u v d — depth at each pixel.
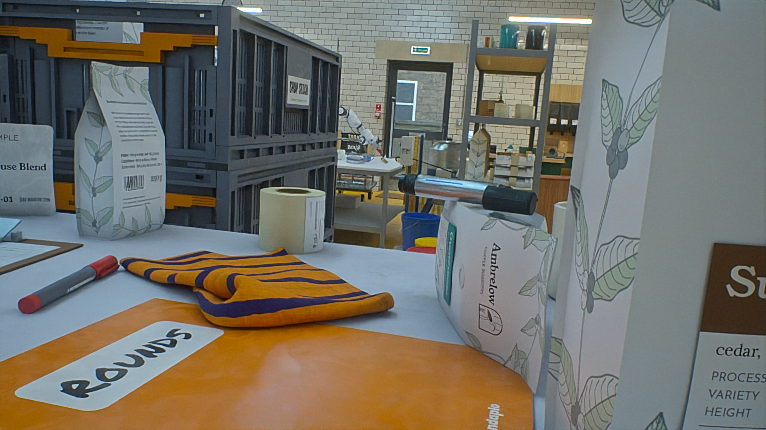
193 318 0.461
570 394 0.301
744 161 0.222
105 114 0.683
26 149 0.798
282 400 0.335
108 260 0.568
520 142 9.466
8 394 0.318
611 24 0.286
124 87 0.729
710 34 0.218
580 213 0.302
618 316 0.254
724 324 0.232
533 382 0.373
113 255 0.639
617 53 0.280
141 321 0.446
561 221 0.567
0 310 0.456
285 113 1.109
